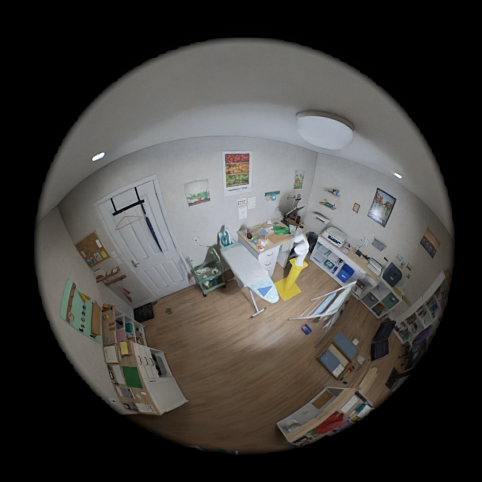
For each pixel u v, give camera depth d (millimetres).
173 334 1559
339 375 858
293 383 983
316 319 1763
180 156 1071
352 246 2141
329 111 230
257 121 599
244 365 1282
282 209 2493
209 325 1761
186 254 1882
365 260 1818
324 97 145
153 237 1431
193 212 1574
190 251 1895
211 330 1698
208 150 1190
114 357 477
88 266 872
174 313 1855
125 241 1200
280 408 655
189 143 1027
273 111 390
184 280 2163
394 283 1124
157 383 585
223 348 1482
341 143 342
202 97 223
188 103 246
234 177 1575
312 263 2774
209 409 642
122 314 1134
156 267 1684
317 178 2351
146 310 1680
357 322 1522
